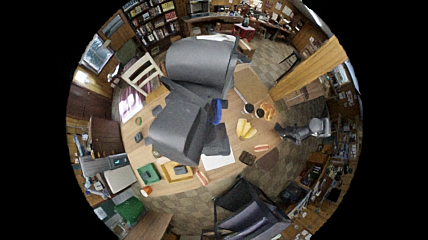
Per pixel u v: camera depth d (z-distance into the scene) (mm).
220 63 64
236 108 607
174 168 501
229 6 666
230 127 589
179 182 527
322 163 715
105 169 331
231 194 1021
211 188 1204
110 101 1221
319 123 151
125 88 1360
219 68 68
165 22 750
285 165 1283
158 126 59
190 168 507
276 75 1519
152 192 493
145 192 440
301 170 1269
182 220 1042
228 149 193
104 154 552
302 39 1127
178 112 72
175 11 568
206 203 1155
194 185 530
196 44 59
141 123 567
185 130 62
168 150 65
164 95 601
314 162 987
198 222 1057
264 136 591
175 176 528
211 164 548
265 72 1506
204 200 1164
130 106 1306
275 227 193
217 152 189
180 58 64
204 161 548
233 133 585
